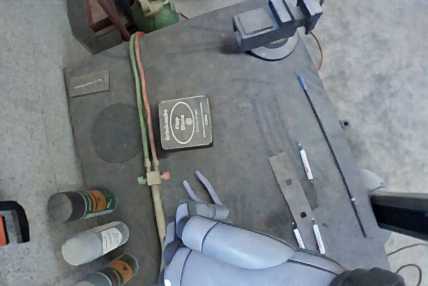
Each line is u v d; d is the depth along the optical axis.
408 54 1.503
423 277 1.297
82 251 0.434
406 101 1.461
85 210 0.495
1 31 0.505
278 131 0.638
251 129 0.644
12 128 0.473
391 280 0.087
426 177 1.384
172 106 0.617
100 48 1.181
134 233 0.629
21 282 0.366
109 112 0.681
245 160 0.634
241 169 0.632
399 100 1.465
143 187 0.644
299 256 0.114
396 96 1.471
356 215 0.592
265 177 0.624
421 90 1.462
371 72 1.505
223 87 0.666
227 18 0.695
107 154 0.664
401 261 1.326
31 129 0.534
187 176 0.640
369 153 1.437
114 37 1.492
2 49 0.497
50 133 0.604
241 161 0.635
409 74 1.483
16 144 0.472
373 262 0.571
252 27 0.569
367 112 1.472
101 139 0.672
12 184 0.429
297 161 0.624
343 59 1.532
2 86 0.473
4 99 0.471
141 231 0.628
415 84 1.471
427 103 1.447
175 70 0.683
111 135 0.671
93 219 0.670
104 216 0.641
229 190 0.627
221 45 0.684
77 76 0.700
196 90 0.670
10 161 0.442
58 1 0.847
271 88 0.655
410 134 1.430
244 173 0.630
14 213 0.350
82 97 0.695
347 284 0.093
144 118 0.670
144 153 0.639
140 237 0.626
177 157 0.648
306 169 0.609
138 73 0.691
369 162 1.429
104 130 0.675
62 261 0.487
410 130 1.433
